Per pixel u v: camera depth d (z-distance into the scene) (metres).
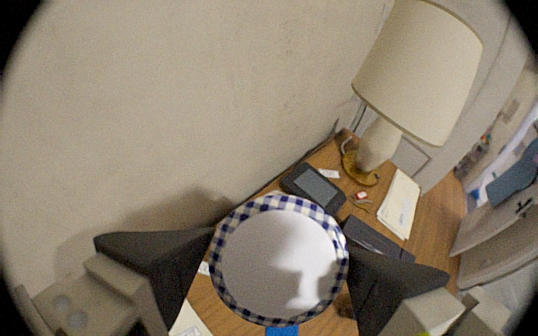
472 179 1.464
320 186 0.382
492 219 0.658
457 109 0.165
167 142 0.174
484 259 0.628
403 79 0.191
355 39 0.303
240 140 0.275
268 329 0.221
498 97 0.176
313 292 0.064
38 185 0.056
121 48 0.075
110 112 0.101
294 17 0.169
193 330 0.200
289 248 0.070
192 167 0.231
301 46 0.219
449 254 1.015
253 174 0.384
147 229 0.226
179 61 0.124
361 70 0.275
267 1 0.130
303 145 0.495
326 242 0.070
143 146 0.151
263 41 0.172
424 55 0.146
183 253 0.053
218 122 0.215
